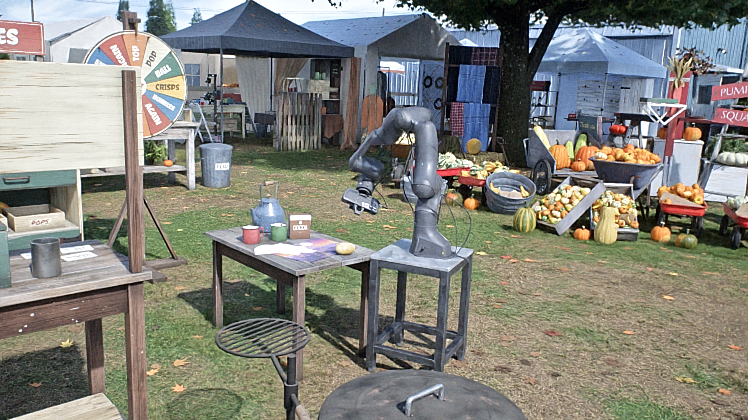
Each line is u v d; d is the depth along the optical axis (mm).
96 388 2111
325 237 3358
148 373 2924
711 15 9497
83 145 1613
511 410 1840
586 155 8233
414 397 1744
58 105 1556
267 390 2797
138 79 1679
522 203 6768
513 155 11246
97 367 2101
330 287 4240
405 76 26509
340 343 3346
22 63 1486
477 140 9557
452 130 10324
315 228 5894
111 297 1734
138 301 1777
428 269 2813
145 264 4438
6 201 3978
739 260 5426
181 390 2781
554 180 9737
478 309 3949
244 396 2747
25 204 4056
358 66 13088
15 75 1481
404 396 1846
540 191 8277
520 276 4675
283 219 3443
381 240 5566
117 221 4275
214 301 3432
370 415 1741
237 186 7967
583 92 17189
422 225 2940
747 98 12966
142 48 4103
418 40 14491
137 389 1824
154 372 2934
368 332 3004
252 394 2776
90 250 1945
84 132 1609
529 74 11119
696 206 6013
